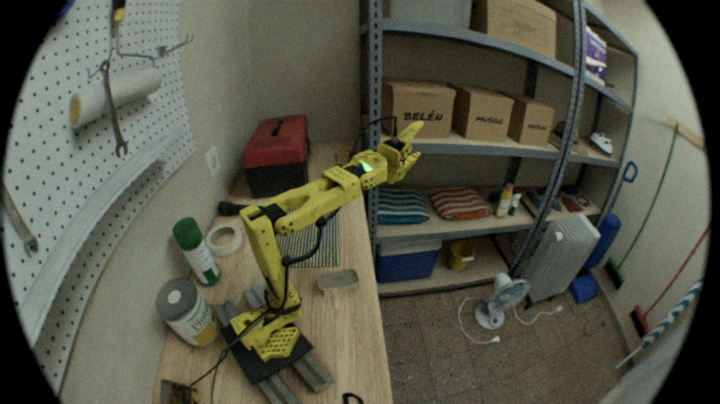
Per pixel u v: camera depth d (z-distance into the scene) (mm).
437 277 1498
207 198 719
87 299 184
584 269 1277
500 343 1156
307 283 563
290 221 292
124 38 220
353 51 1025
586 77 685
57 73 84
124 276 315
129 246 345
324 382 346
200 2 470
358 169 374
